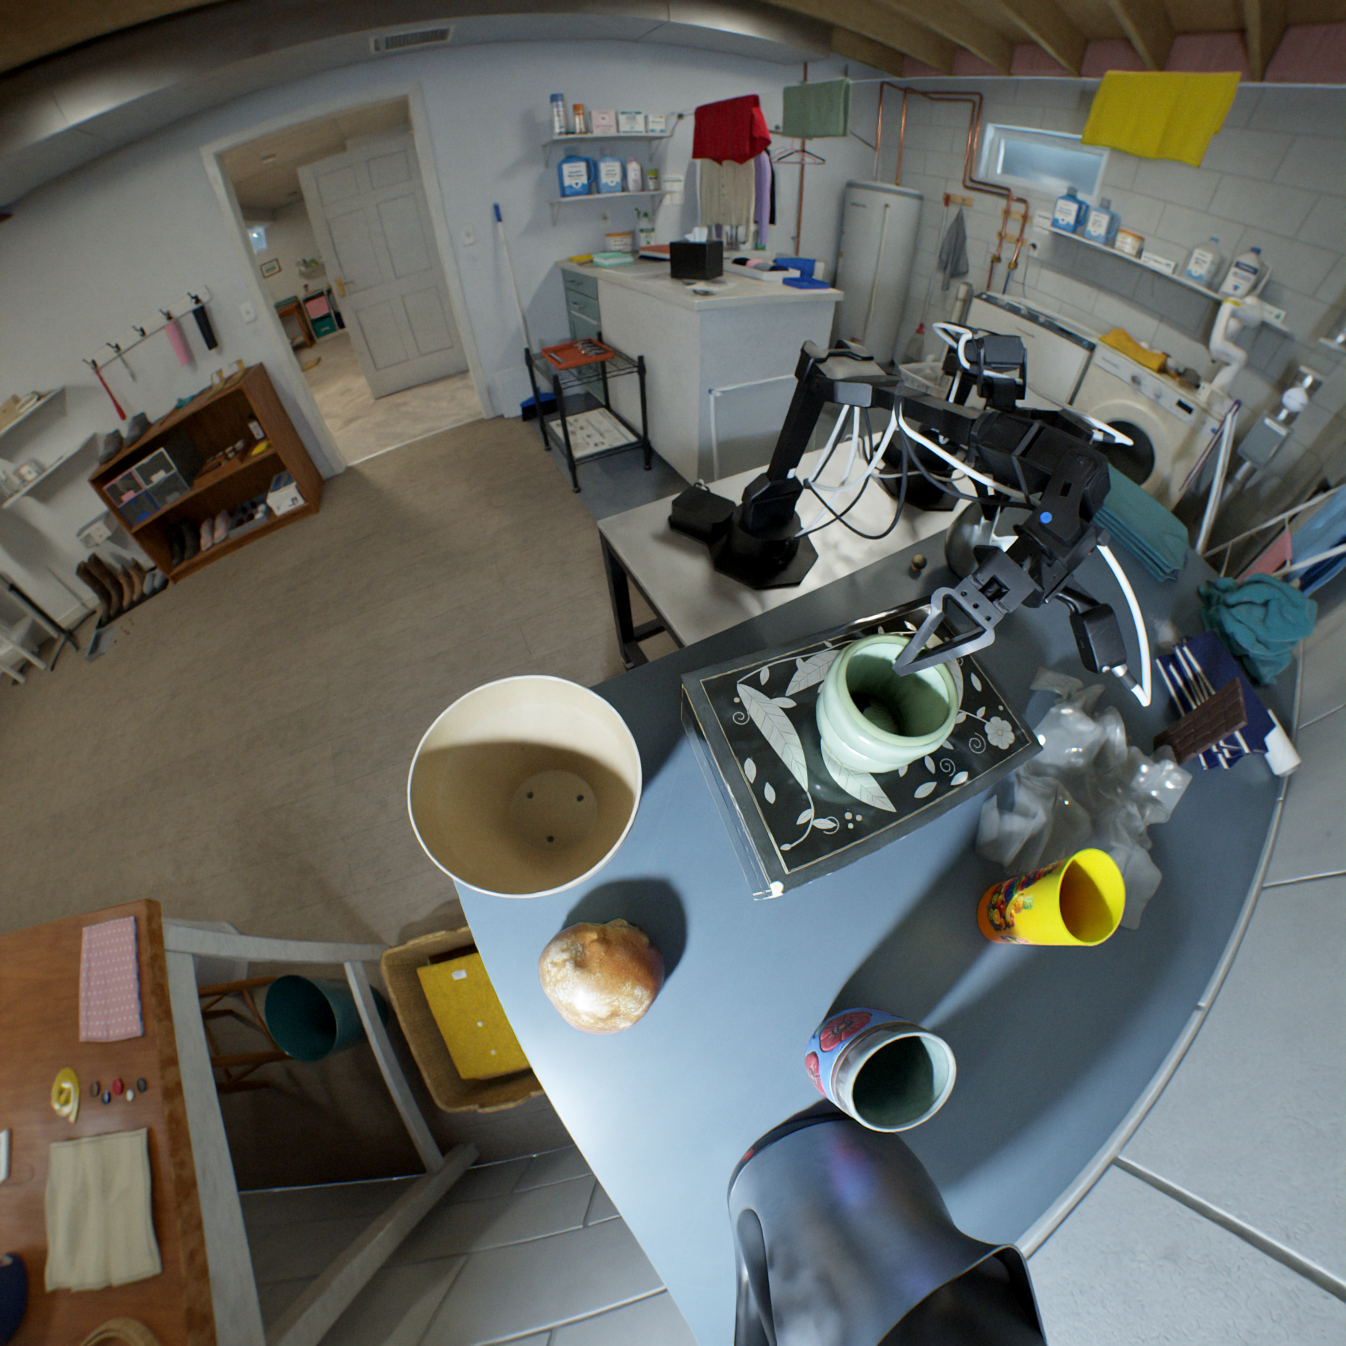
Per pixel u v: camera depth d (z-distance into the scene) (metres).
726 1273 0.107
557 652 1.484
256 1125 0.444
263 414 1.660
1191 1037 0.137
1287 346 0.652
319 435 2.168
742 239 2.359
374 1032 0.610
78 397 1.134
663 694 0.486
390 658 1.494
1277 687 0.356
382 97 1.019
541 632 1.540
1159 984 0.188
